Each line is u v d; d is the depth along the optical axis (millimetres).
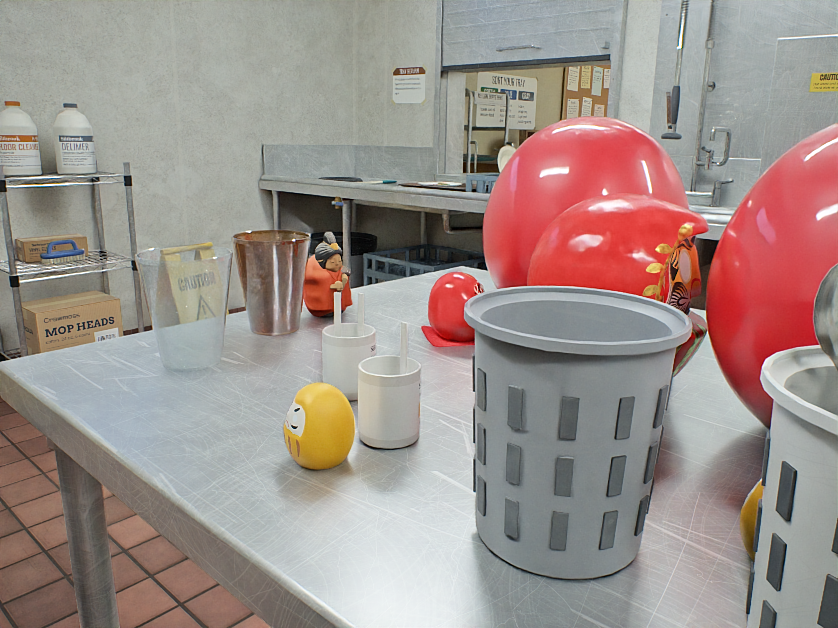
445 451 484
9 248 2510
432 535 381
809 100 1830
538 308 406
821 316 287
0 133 2543
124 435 499
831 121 1803
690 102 2793
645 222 524
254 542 371
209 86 3406
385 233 4183
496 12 3315
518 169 725
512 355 322
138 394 578
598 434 317
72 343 2807
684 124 2826
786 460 252
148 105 3189
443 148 3747
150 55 3150
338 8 3921
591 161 675
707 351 728
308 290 825
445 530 386
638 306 386
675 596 333
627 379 311
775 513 261
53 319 2729
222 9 3378
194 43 3302
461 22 3469
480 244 3690
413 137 3884
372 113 4075
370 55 4000
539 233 688
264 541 372
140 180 3229
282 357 682
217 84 3437
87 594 701
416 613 318
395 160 3967
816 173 421
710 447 498
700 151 2801
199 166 3448
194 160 3421
